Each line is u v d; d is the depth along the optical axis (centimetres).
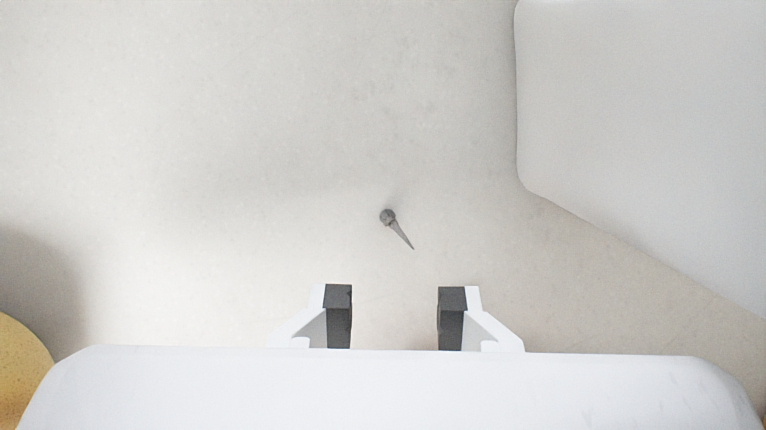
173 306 32.9
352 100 32.4
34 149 30.4
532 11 30.6
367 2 31.6
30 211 30.9
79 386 20.9
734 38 18.5
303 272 33.7
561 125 29.4
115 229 31.7
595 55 25.9
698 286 37.9
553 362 22.0
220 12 30.6
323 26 31.5
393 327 35.2
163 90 30.8
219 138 31.7
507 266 35.6
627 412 20.4
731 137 19.2
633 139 24.1
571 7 27.1
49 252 31.4
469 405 20.5
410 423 19.9
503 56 33.3
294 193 32.9
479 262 35.3
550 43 29.4
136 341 32.9
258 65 31.4
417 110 33.1
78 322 32.3
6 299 31.5
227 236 32.7
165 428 19.7
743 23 18.1
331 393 20.8
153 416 20.0
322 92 32.1
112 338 32.7
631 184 24.4
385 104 32.8
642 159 23.7
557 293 36.5
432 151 33.6
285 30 31.2
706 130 20.2
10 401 25.7
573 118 28.2
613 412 20.4
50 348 32.3
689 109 20.9
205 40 30.7
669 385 21.3
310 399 20.6
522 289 36.0
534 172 32.2
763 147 18.1
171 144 31.4
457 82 33.2
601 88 25.8
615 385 21.2
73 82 30.1
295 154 32.5
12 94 29.8
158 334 33.1
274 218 32.9
